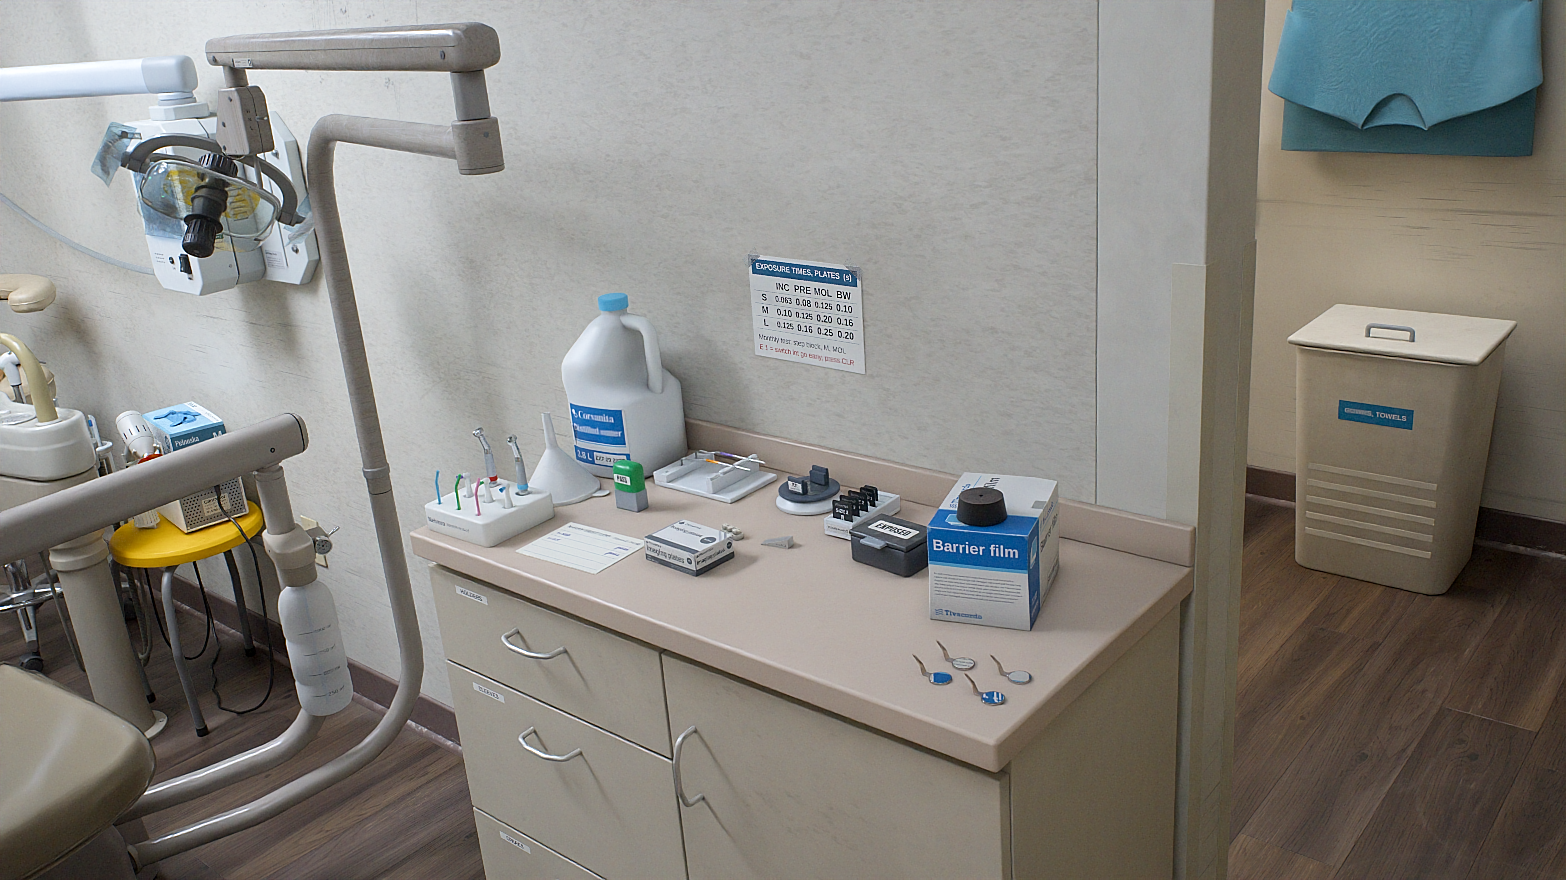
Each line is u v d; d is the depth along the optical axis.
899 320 1.714
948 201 1.607
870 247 1.707
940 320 1.671
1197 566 1.543
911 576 1.566
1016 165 1.531
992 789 1.267
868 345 1.761
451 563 1.764
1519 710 2.689
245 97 2.069
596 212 2.033
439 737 2.884
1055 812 1.363
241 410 3.049
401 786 2.739
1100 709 1.409
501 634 1.768
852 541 1.608
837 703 1.349
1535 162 3.069
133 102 2.920
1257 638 3.041
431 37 1.586
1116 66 1.414
